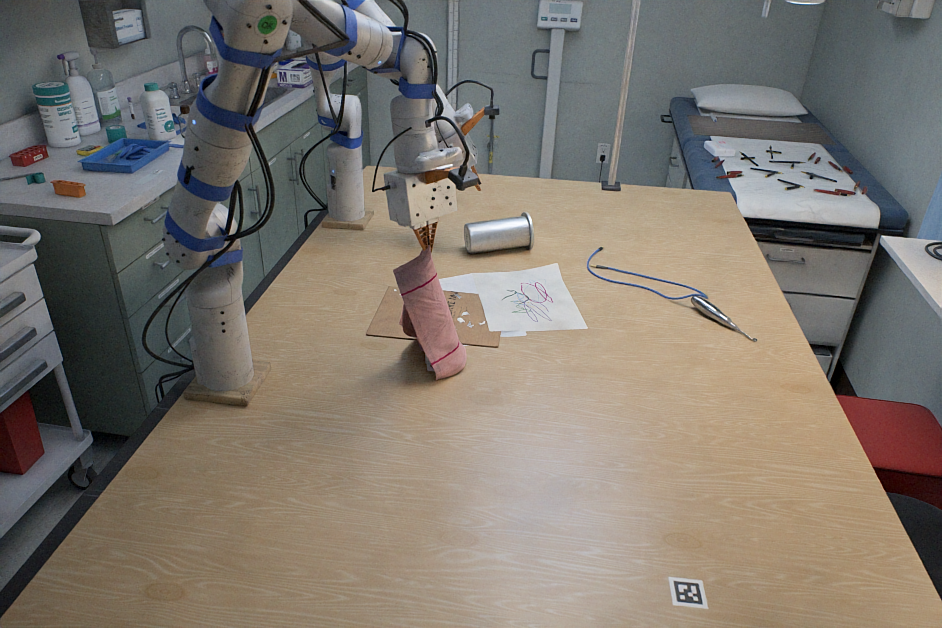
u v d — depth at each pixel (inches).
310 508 41.86
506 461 45.83
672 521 41.77
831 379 115.29
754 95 131.80
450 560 38.86
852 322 110.34
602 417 50.02
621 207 84.67
